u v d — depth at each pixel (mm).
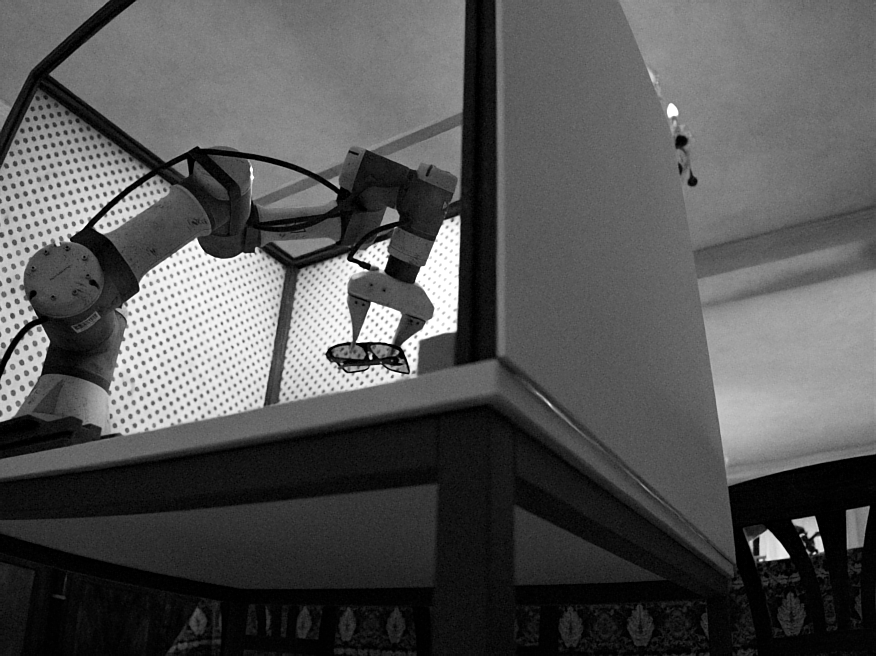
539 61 584
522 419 410
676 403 852
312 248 4374
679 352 958
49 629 2512
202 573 1354
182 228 808
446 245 1798
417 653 1588
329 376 1837
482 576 346
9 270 1305
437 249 1811
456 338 407
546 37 627
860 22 2548
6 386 1256
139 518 800
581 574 1080
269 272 2027
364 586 1410
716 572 998
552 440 446
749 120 3167
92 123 1543
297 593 1536
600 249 645
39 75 1395
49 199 1420
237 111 3292
